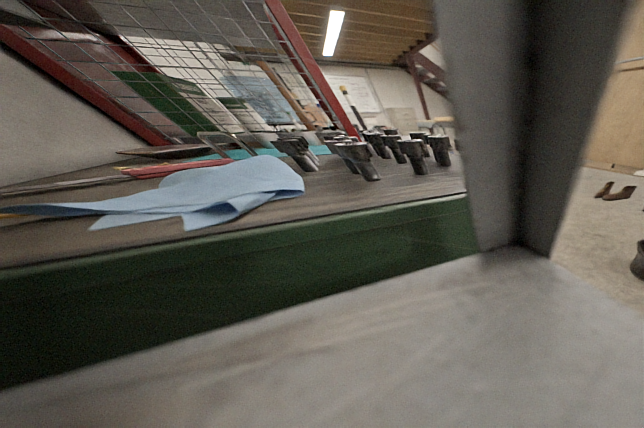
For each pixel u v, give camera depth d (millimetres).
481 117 80
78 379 79
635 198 2207
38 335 144
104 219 169
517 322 98
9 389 162
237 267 170
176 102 547
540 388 74
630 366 80
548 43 67
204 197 202
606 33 54
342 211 180
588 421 66
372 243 214
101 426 67
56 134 378
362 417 68
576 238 1509
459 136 82
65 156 368
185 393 75
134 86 506
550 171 97
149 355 87
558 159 89
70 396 74
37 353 152
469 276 127
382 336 93
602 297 111
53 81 435
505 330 95
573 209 1973
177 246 139
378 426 66
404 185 246
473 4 57
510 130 90
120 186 260
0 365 147
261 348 89
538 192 112
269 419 68
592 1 53
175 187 209
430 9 54
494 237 145
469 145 87
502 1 59
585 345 88
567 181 92
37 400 73
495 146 92
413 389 75
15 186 267
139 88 511
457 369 80
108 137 464
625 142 1983
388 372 80
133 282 146
